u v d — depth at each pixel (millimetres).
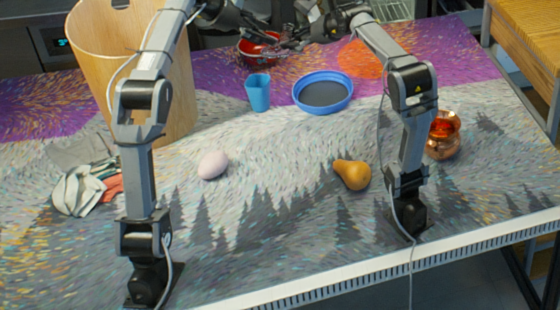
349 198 1303
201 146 1432
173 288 1088
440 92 1670
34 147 1406
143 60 1041
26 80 1642
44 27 1773
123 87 1002
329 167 1386
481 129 1532
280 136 1476
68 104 1555
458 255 1217
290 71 1733
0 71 1792
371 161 1410
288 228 1223
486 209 1290
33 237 1177
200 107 1566
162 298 1014
